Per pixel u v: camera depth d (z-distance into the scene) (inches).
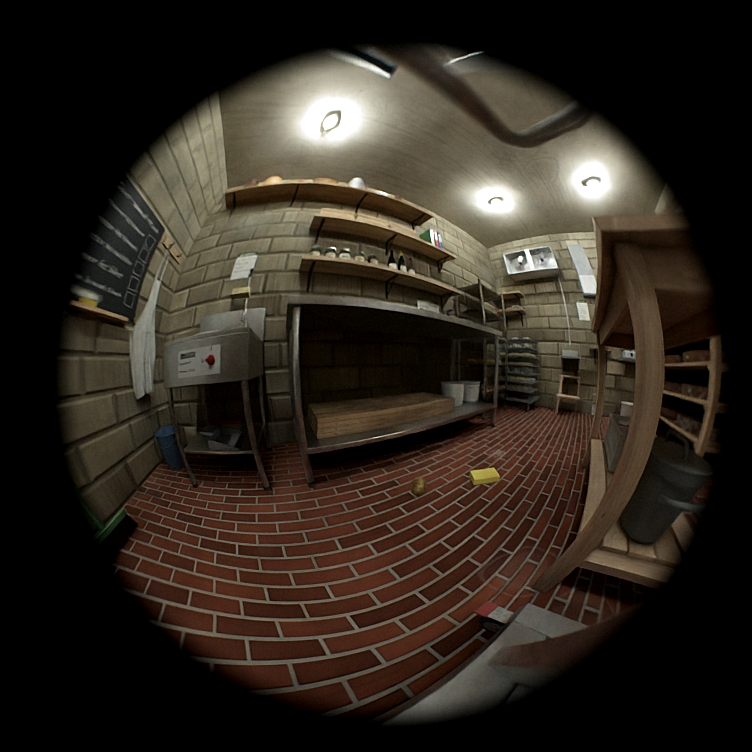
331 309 32.42
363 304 32.58
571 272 51.38
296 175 28.69
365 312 36.48
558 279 60.27
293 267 45.14
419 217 60.94
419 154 25.56
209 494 16.90
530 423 62.12
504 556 12.36
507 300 99.50
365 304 32.78
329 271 50.50
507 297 96.11
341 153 22.33
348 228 48.66
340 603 7.46
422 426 44.14
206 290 28.66
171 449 15.12
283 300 45.62
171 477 11.55
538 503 20.21
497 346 60.73
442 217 75.62
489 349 100.70
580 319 56.13
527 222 53.22
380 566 14.60
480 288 68.26
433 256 71.05
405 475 37.88
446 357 81.21
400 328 56.17
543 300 76.49
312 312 32.88
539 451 38.78
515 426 61.54
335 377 57.12
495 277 102.99
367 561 15.38
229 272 32.63
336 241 50.72
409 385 71.92
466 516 23.17
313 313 33.69
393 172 39.59
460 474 36.43
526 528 15.86
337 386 57.70
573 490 17.97
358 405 47.22
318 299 28.21
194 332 28.96
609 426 15.72
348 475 37.38
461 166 28.75
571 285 55.05
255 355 30.90
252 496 23.21
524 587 5.23
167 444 13.99
